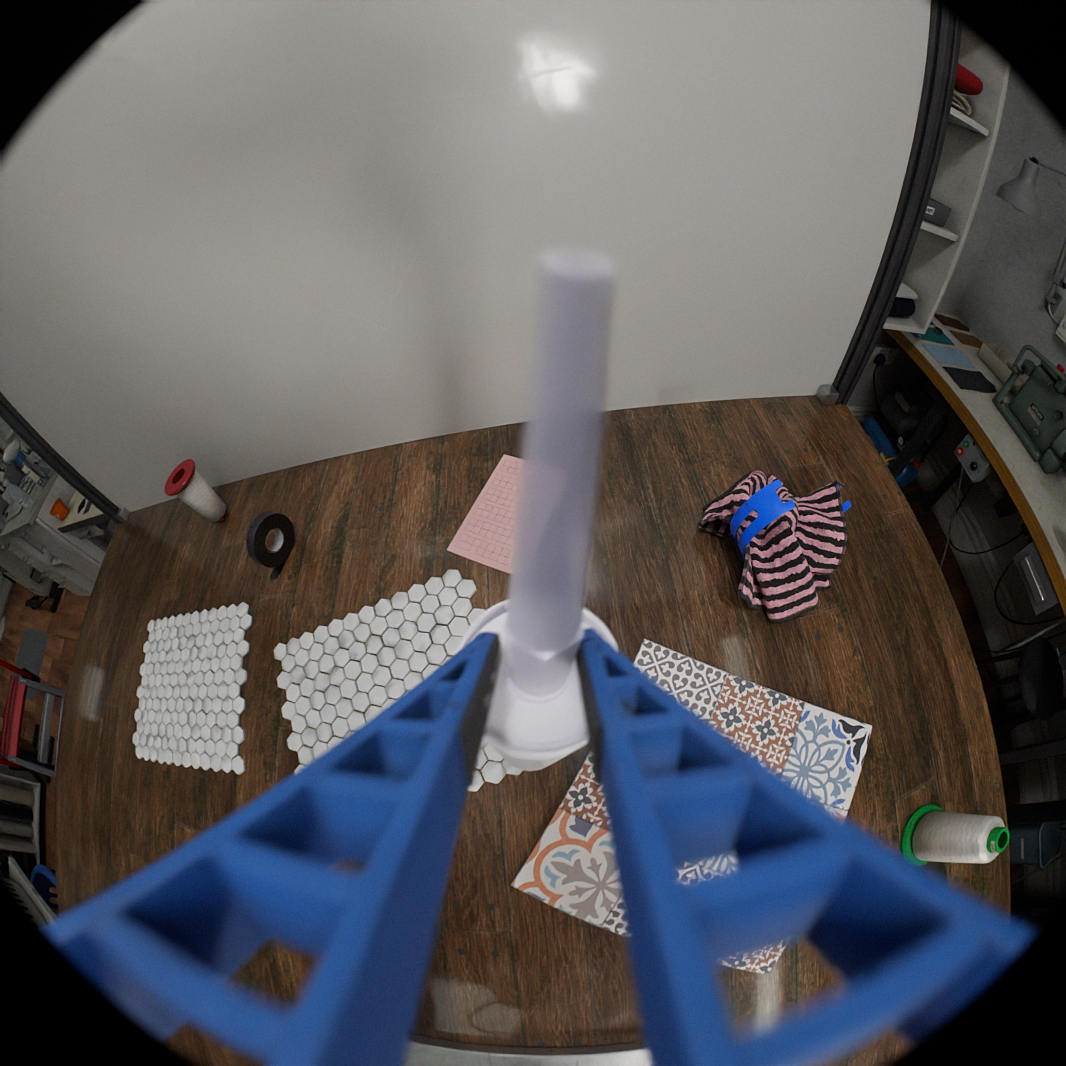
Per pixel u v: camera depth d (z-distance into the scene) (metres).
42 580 1.585
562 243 0.388
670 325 0.488
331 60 0.177
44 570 1.234
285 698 0.417
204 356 0.423
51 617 1.590
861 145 0.239
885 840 0.238
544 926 0.260
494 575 0.484
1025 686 0.511
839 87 0.187
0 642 1.496
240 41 0.123
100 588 0.557
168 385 0.442
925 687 0.319
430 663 0.431
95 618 0.513
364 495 0.581
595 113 0.262
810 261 0.390
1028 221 0.426
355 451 0.636
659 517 0.501
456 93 0.235
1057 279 0.397
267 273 0.356
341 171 0.281
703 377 0.566
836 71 0.171
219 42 0.113
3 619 1.626
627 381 0.568
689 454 0.551
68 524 0.913
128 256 0.262
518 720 0.100
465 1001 0.207
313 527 0.561
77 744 0.354
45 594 1.597
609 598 0.451
